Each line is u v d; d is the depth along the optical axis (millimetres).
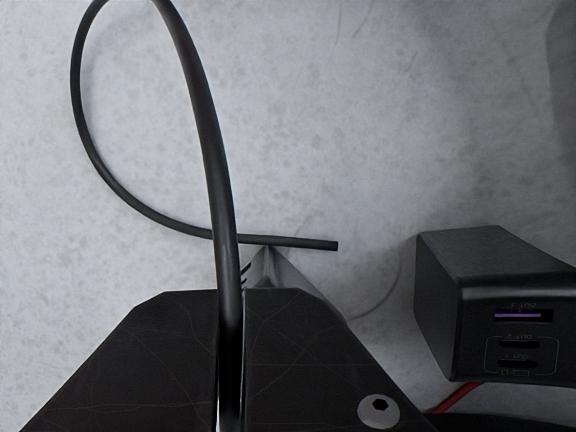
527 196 176
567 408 199
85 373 83
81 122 226
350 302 216
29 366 288
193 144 218
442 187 185
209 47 201
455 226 188
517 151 172
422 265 188
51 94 231
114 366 83
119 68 217
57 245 256
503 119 170
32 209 254
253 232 222
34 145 242
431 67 172
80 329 269
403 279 204
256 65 197
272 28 189
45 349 280
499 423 201
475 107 171
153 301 97
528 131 169
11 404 303
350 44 180
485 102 170
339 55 183
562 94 163
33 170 246
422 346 210
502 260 153
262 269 197
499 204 179
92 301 261
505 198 178
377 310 213
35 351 283
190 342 84
